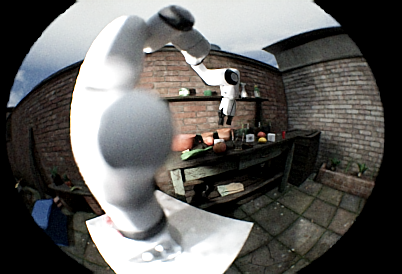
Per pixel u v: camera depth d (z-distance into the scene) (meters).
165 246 0.135
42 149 0.546
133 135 0.068
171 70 1.013
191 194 0.934
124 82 0.150
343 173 0.505
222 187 0.972
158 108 0.090
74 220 0.409
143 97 0.083
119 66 0.117
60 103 0.650
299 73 1.143
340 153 0.666
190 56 0.343
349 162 0.447
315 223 0.297
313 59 1.223
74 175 0.769
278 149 0.815
